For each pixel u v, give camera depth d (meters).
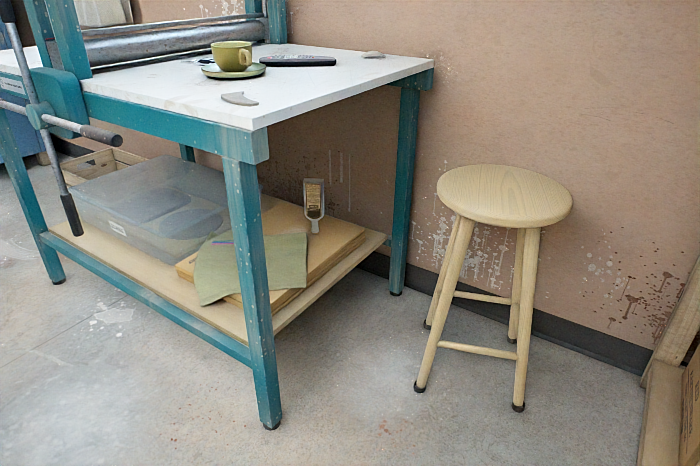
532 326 1.495
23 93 1.184
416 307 1.625
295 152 1.780
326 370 1.366
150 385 1.309
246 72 0.993
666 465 0.971
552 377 1.344
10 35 0.928
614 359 1.377
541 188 1.088
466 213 1.004
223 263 1.326
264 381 1.082
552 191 1.073
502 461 1.110
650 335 1.287
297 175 1.827
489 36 1.200
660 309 1.242
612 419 1.215
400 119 1.358
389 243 1.597
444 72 1.310
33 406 1.237
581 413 1.232
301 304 1.250
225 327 1.167
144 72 1.082
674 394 1.139
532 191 1.073
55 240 1.569
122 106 0.937
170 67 1.138
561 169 1.238
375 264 1.783
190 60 1.227
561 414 1.230
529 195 1.054
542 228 1.340
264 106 0.809
